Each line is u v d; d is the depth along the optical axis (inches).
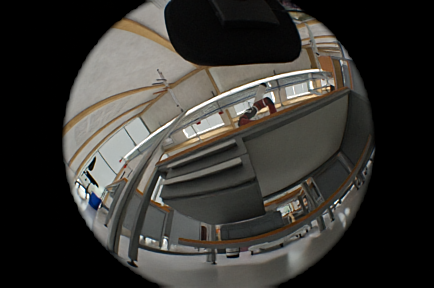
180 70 125.57
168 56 61.41
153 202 41.60
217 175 13.20
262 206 15.59
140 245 6.27
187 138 295.75
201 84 204.73
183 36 5.70
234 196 11.99
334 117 16.27
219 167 12.35
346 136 17.95
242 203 13.58
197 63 8.00
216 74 215.92
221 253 41.33
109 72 21.31
